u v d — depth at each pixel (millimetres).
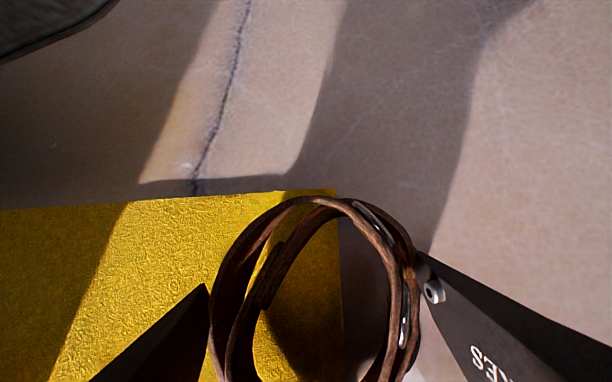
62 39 178
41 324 126
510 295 107
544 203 114
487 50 137
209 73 155
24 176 152
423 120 131
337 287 114
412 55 141
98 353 119
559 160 118
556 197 114
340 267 118
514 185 118
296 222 123
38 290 130
